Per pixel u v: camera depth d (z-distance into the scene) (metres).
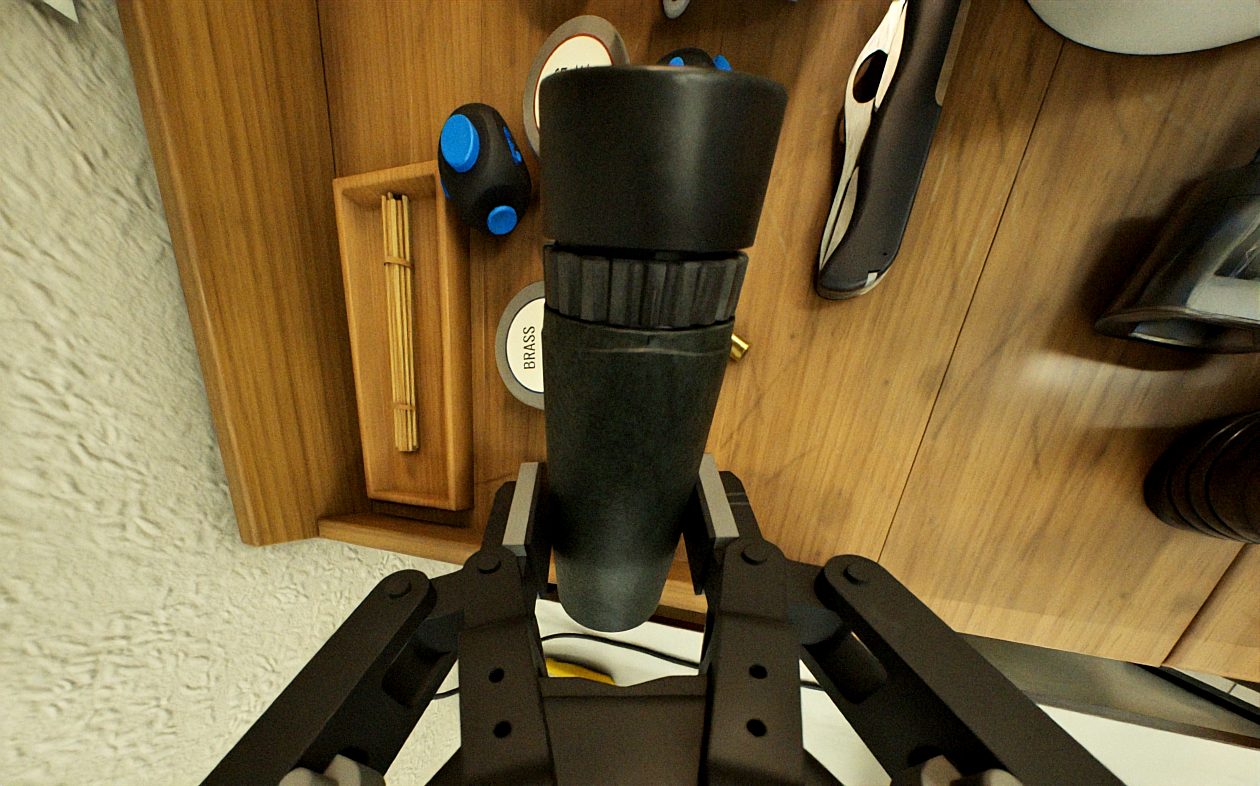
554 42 0.169
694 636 0.424
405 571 0.084
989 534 0.188
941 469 0.187
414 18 0.206
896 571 0.206
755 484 0.216
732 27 0.167
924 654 0.063
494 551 0.086
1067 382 0.164
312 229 0.238
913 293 0.172
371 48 0.217
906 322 0.176
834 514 0.208
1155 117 0.138
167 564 0.225
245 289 0.214
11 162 0.157
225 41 0.188
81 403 0.185
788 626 0.064
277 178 0.217
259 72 0.202
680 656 0.437
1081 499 0.173
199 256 0.194
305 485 0.264
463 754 0.054
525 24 0.191
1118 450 0.165
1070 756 0.053
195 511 0.232
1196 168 0.138
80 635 0.199
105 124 0.176
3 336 0.163
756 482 0.216
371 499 0.316
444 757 0.531
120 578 0.209
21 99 0.156
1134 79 0.137
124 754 0.224
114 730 0.218
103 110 0.175
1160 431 0.159
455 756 0.061
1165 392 0.156
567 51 0.168
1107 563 0.177
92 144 0.174
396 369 0.251
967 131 0.153
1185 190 0.140
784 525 0.218
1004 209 0.156
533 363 0.213
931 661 0.063
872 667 0.083
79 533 0.192
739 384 0.205
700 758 0.057
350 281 0.241
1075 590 0.183
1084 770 0.051
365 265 0.248
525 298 0.204
